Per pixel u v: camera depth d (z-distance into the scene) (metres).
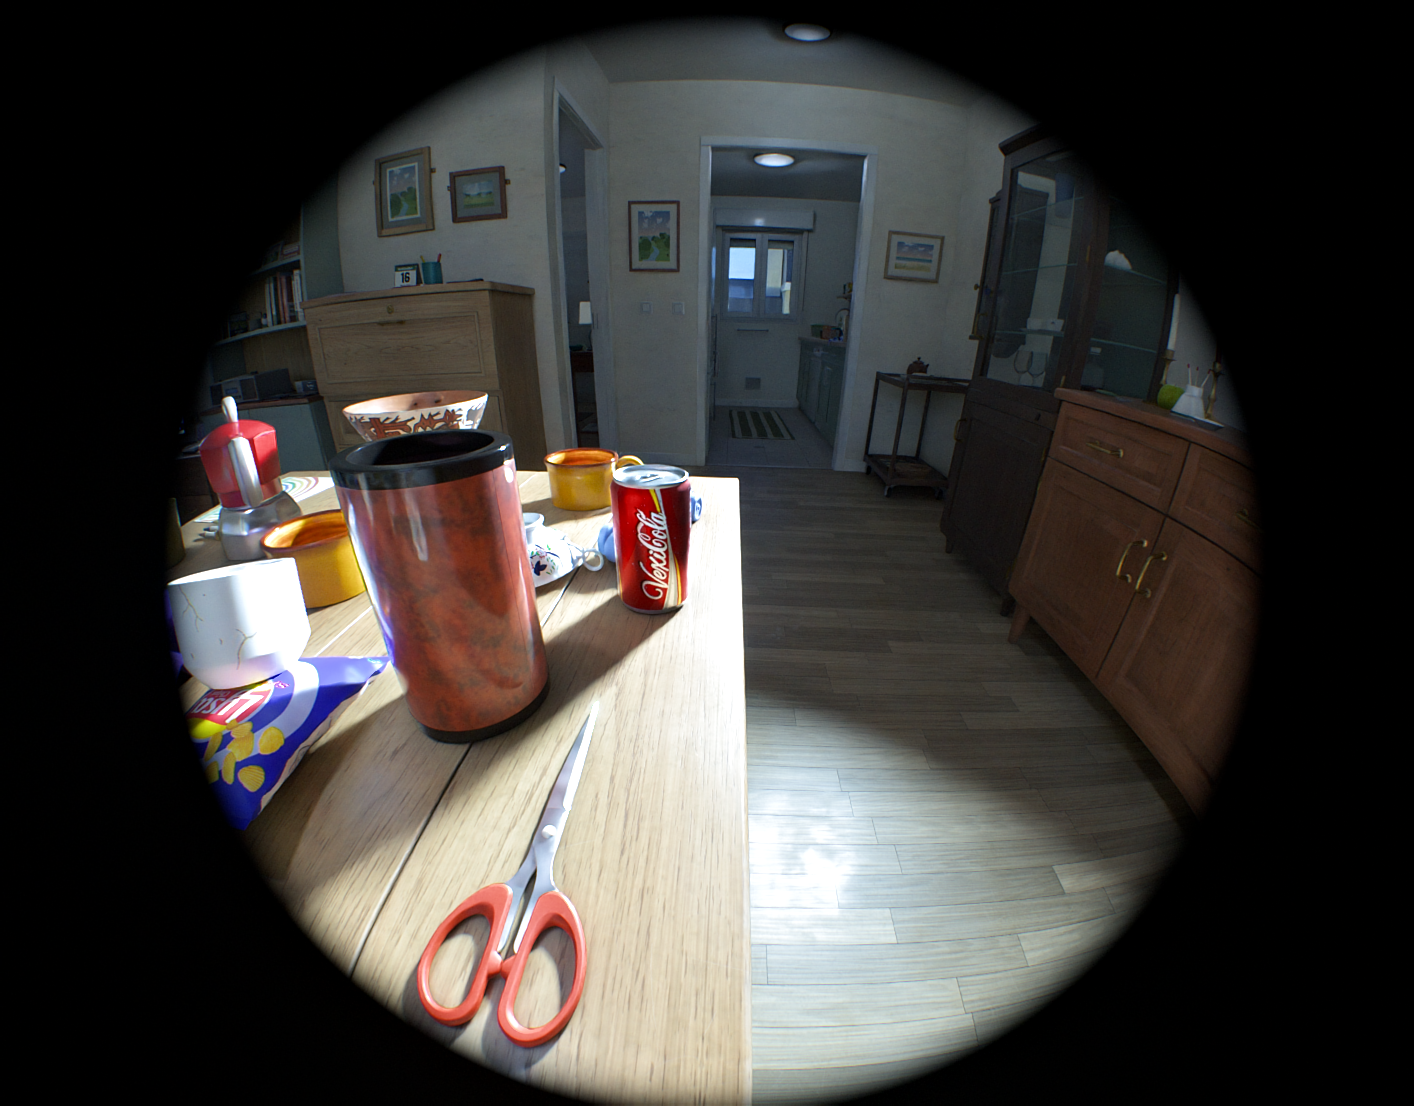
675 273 3.088
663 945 0.187
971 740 1.255
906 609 1.861
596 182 2.674
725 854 0.226
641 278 3.107
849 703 1.385
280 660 0.255
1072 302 1.328
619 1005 0.165
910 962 0.768
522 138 1.775
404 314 1.716
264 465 0.478
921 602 1.911
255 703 0.233
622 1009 0.164
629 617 0.412
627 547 0.390
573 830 0.235
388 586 0.230
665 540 0.385
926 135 2.625
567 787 0.252
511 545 0.260
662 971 0.178
